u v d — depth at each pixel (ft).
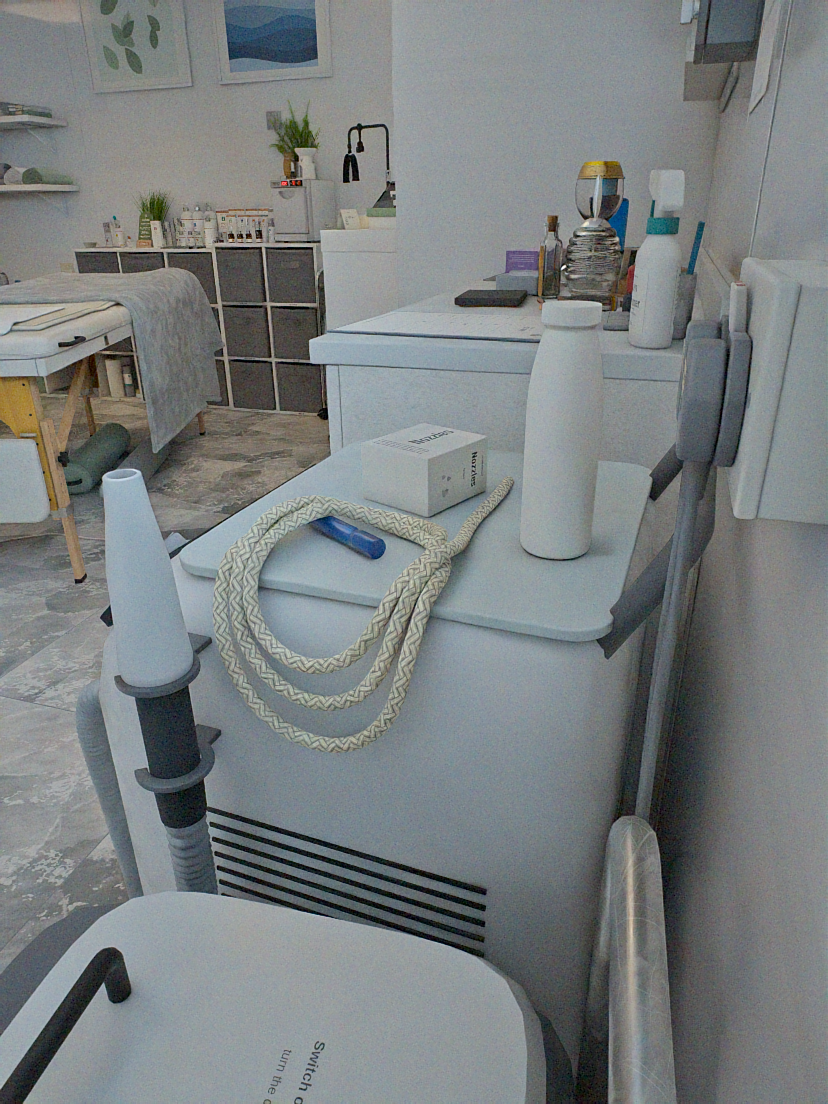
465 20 6.254
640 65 6.004
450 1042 1.213
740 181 3.058
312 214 12.522
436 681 1.718
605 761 1.785
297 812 2.047
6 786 4.904
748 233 2.453
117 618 1.672
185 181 13.859
